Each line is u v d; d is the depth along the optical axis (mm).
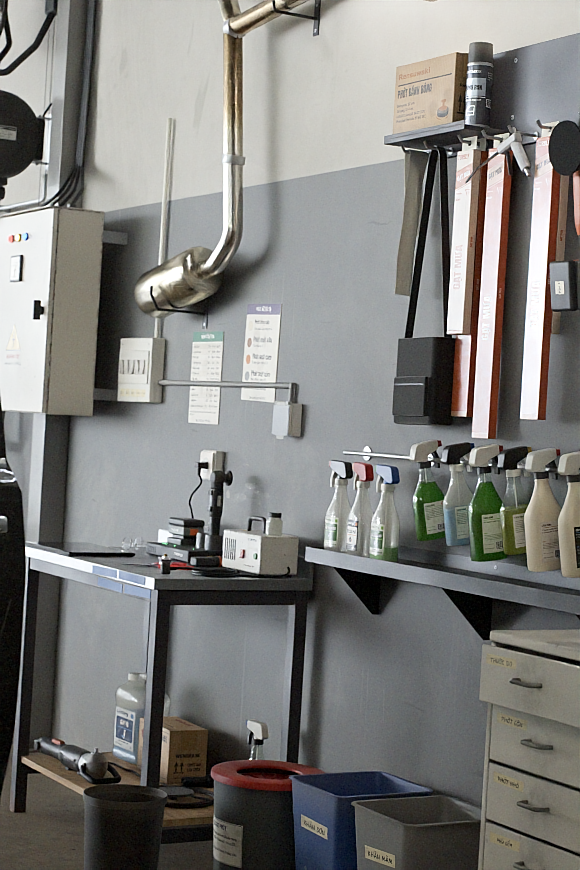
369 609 4752
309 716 5056
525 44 4323
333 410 5024
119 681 6186
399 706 4660
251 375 5449
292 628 5025
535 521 4022
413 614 4624
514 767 3512
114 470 6309
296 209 5264
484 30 4475
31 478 6726
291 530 5197
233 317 5578
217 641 5566
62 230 6163
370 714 4779
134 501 6151
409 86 4539
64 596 6648
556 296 3972
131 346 6115
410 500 4662
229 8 5434
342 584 4936
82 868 4998
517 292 4303
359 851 4186
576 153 3921
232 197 5362
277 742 5207
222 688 5521
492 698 3498
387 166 4839
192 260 5520
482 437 4309
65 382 6188
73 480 6627
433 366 4430
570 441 4099
